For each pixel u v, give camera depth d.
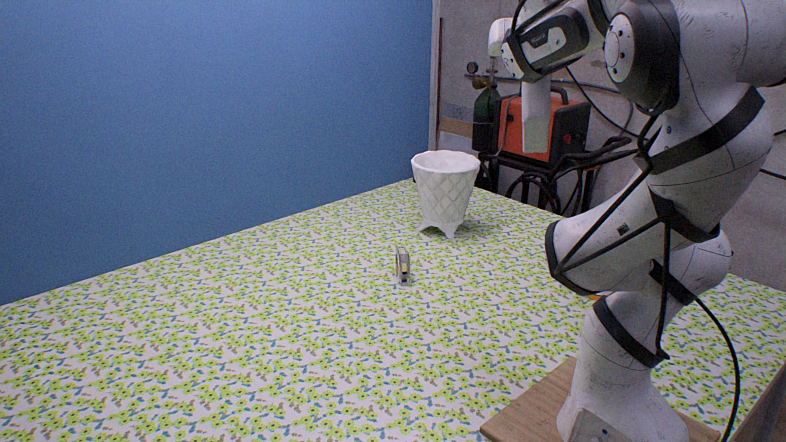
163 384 1.070
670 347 1.191
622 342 0.820
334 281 1.428
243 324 1.253
